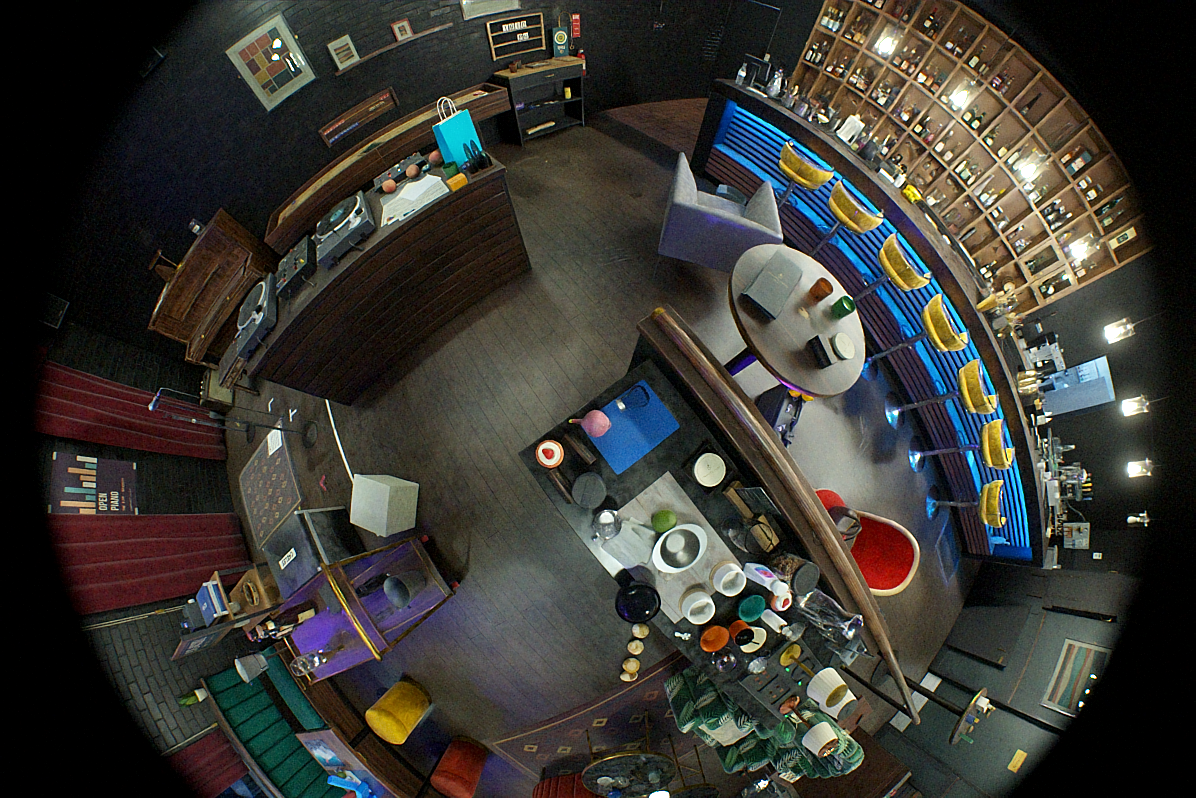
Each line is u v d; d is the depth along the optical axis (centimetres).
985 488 94.0
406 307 144.5
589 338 181.8
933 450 145.2
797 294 74.1
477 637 130.4
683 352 75.2
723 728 73.5
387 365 168.0
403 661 118.6
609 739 108.6
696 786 60.1
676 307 189.7
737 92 131.4
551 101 215.4
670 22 162.8
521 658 128.0
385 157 149.2
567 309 187.1
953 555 134.3
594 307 187.9
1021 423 64.8
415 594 109.2
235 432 151.6
